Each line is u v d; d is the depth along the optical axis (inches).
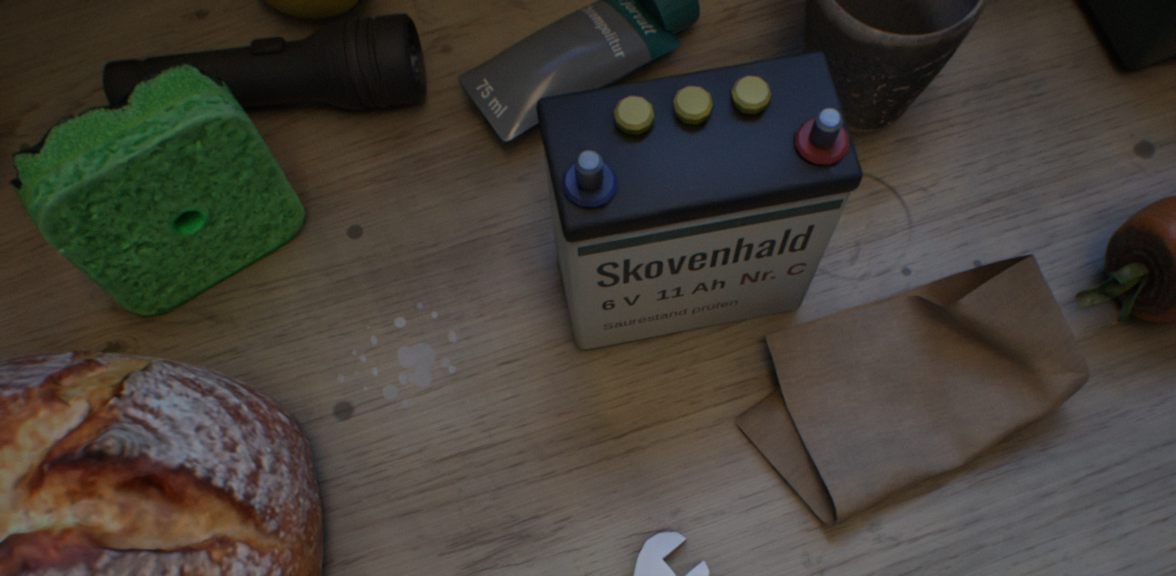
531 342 18.66
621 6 19.59
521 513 17.75
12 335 18.56
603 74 19.30
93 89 20.04
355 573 17.41
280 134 19.82
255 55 18.75
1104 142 20.03
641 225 14.19
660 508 17.81
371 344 18.60
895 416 17.95
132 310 18.00
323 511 17.71
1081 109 20.24
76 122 15.05
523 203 19.47
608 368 18.54
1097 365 18.69
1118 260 18.20
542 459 18.03
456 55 20.39
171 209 16.42
